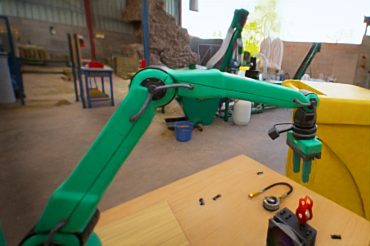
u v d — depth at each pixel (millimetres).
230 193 875
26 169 2158
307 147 484
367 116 1021
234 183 947
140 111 335
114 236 613
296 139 521
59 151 2547
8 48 4147
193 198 820
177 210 749
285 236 542
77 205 342
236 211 777
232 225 710
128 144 350
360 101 1004
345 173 1134
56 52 9511
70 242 358
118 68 8324
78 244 367
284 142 3592
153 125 3699
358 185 1141
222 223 714
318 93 1212
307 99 476
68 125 3320
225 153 2954
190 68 3617
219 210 772
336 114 1002
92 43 10378
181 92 364
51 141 2768
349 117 1013
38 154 2444
